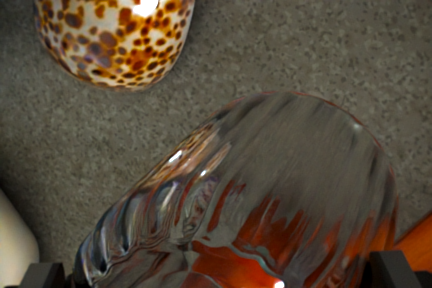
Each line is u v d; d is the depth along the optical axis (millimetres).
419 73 312
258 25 334
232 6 337
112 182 389
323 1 320
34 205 415
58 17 323
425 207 327
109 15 319
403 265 196
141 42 327
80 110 385
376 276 199
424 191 325
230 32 340
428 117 315
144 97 368
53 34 328
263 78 340
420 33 307
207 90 353
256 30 335
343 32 320
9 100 402
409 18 307
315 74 330
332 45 323
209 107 355
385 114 322
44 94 391
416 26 307
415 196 327
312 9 322
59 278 204
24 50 389
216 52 346
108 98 376
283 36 331
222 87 350
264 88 341
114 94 374
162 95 363
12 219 407
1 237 399
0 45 394
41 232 418
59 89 386
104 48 324
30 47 387
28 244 407
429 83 311
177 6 329
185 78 356
